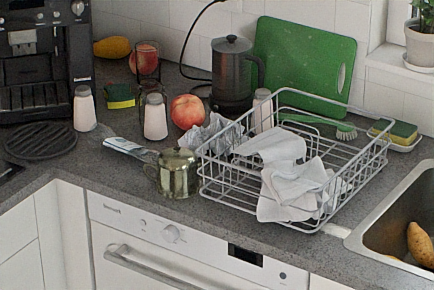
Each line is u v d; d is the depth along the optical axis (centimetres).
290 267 220.1
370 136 246.7
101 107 262.0
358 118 258.8
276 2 255.6
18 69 258.9
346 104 237.7
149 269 237.3
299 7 252.8
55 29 250.1
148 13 279.7
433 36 234.9
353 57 249.7
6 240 238.2
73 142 243.9
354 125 248.6
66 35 245.7
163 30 280.1
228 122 246.3
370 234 221.5
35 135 246.8
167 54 283.8
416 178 236.1
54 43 251.4
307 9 251.8
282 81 262.1
